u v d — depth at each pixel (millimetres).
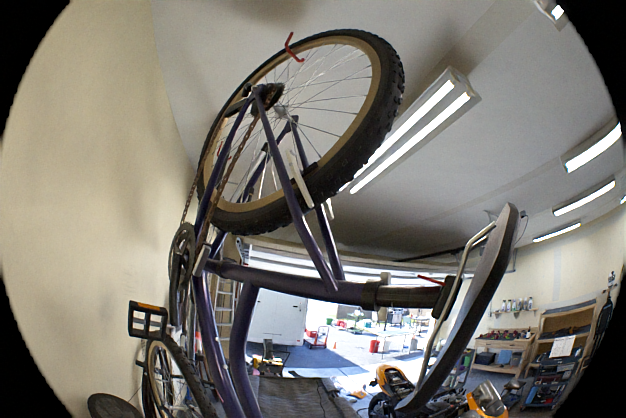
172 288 398
